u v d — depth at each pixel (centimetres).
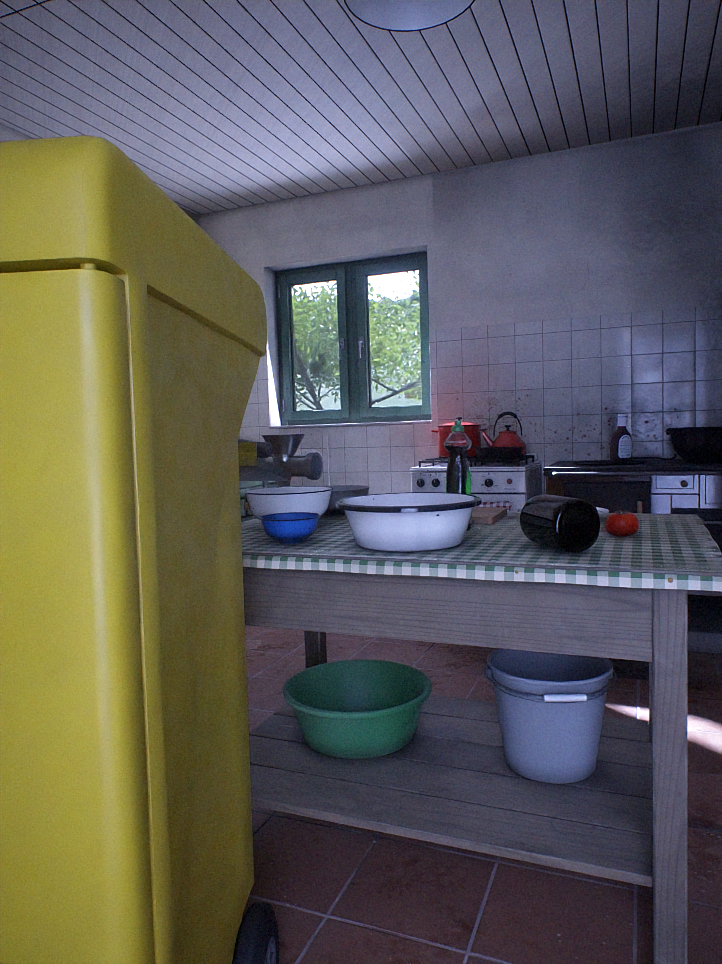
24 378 63.5
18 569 64.5
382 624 139.2
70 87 289.0
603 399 371.4
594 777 158.1
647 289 359.4
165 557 80.2
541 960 130.1
